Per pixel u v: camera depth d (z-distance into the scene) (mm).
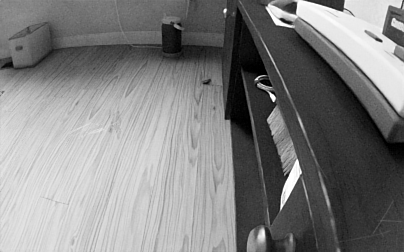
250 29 372
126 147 852
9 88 1189
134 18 1539
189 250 569
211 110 1047
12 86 1208
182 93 1144
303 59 251
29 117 961
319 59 258
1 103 1054
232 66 706
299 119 163
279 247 146
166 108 1046
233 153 689
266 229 148
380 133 154
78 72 1308
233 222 640
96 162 786
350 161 131
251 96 560
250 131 767
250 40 639
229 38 780
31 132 880
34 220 565
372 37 186
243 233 495
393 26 212
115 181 731
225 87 855
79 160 786
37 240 514
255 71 665
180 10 1499
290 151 384
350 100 189
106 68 1341
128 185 723
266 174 380
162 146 865
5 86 1215
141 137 897
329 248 94
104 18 1533
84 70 1326
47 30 1469
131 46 1614
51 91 1142
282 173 382
